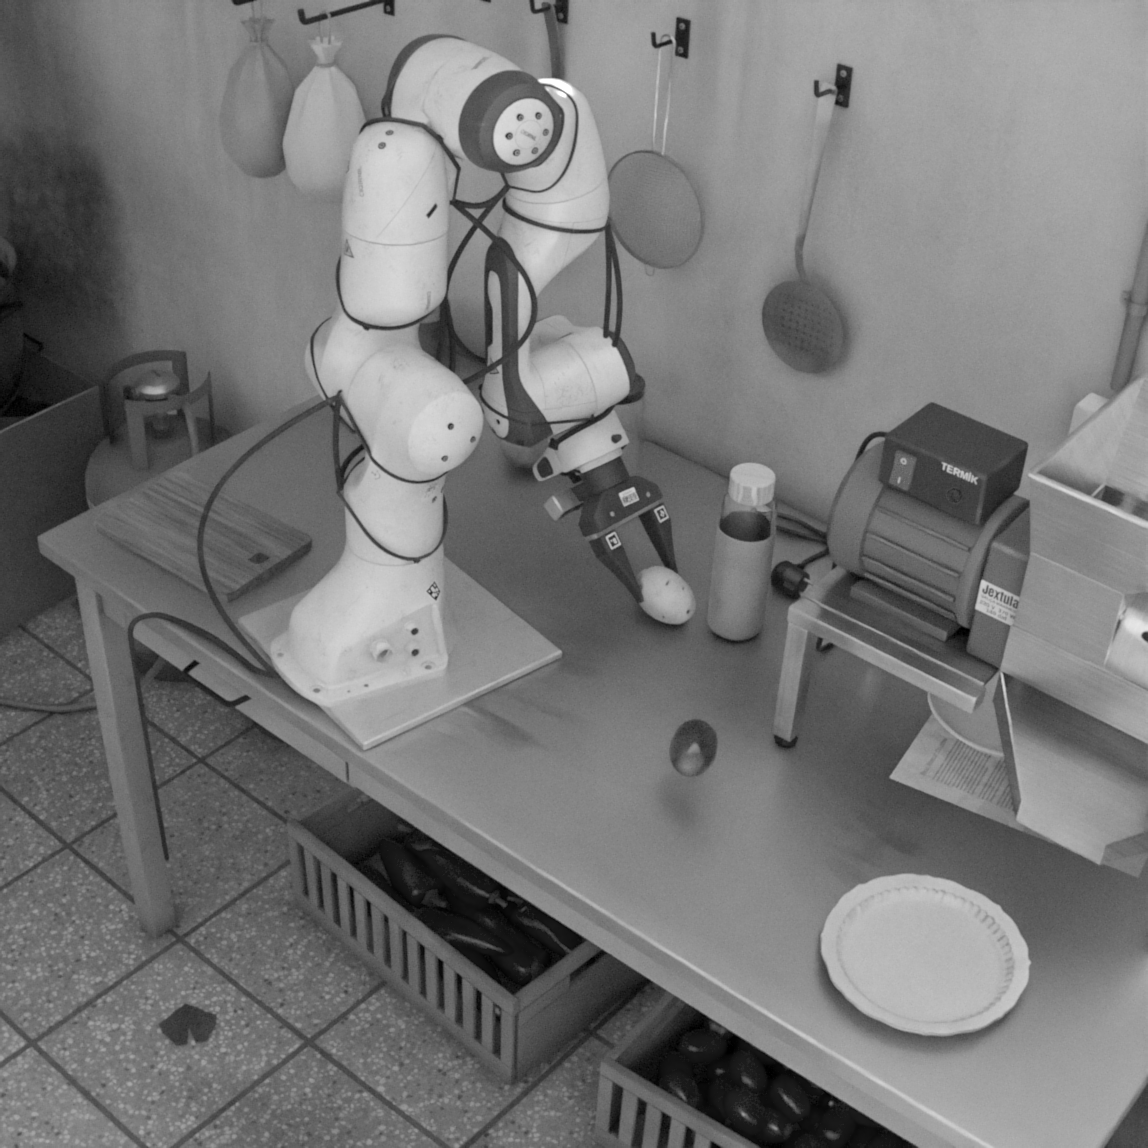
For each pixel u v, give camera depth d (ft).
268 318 9.432
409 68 5.367
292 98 7.900
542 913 8.213
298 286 9.118
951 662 5.523
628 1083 7.086
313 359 5.867
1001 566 5.303
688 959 5.234
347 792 8.470
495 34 7.352
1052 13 5.593
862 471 5.611
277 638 6.365
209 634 6.432
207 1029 7.900
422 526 5.997
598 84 7.100
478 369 8.295
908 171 6.292
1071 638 5.142
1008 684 5.511
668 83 6.853
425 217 5.311
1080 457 5.114
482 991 7.530
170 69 9.026
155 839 8.042
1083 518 4.779
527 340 5.949
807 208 6.468
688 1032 7.894
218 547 6.866
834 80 6.321
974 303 6.365
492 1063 7.778
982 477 5.244
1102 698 5.161
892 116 6.225
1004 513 5.384
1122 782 5.165
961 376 6.560
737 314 7.180
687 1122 6.954
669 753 5.692
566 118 5.456
